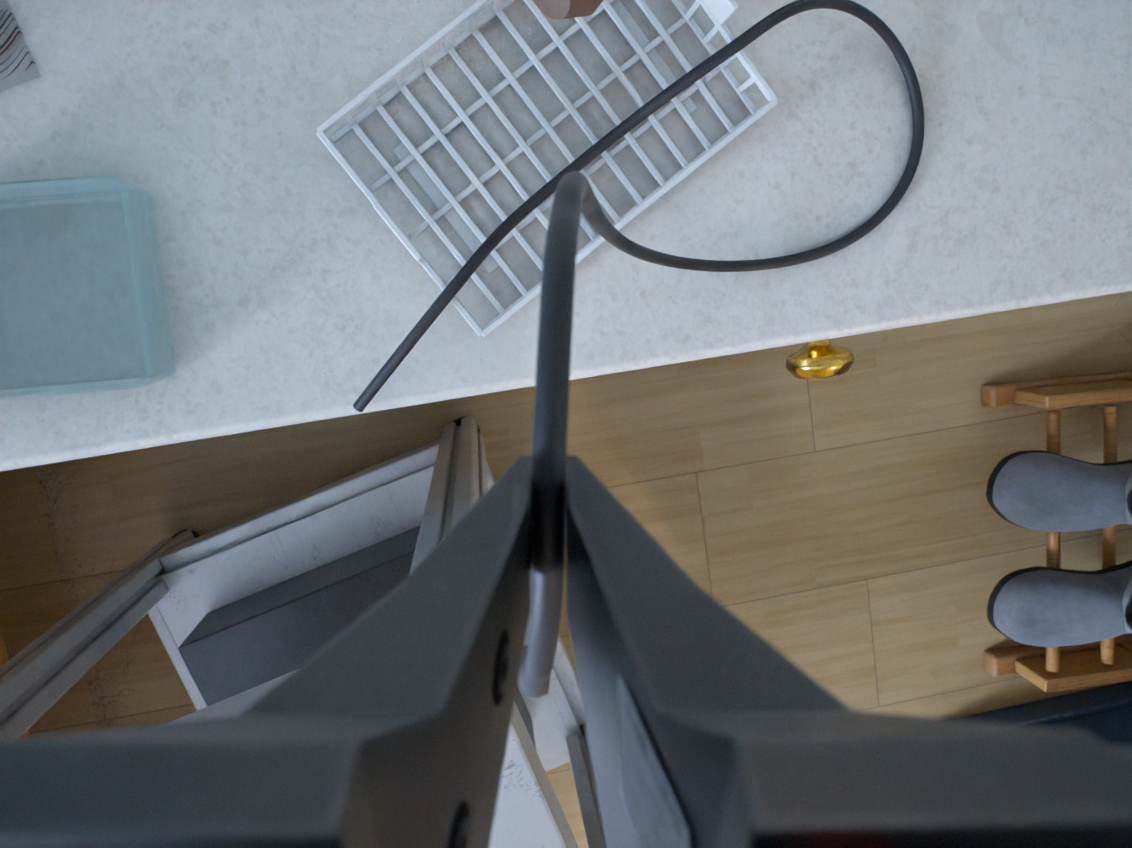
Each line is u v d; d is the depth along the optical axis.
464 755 0.082
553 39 0.337
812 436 1.174
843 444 1.181
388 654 0.079
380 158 0.335
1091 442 1.223
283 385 0.347
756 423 1.163
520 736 0.403
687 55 0.348
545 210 0.350
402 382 0.353
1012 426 1.206
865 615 1.218
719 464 1.165
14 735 0.631
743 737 0.051
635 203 0.354
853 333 0.374
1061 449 1.219
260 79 0.332
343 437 1.104
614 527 0.103
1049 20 0.363
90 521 1.082
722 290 0.362
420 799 0.066
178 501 1.091
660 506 1.163
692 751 0.061
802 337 0.370
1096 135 0.372
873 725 0.058
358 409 0.334
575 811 1.207
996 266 0.375
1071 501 1.064
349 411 0.353
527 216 0.346
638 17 0.344
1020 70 0.365
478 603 0.087
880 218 0.361
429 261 0.348
